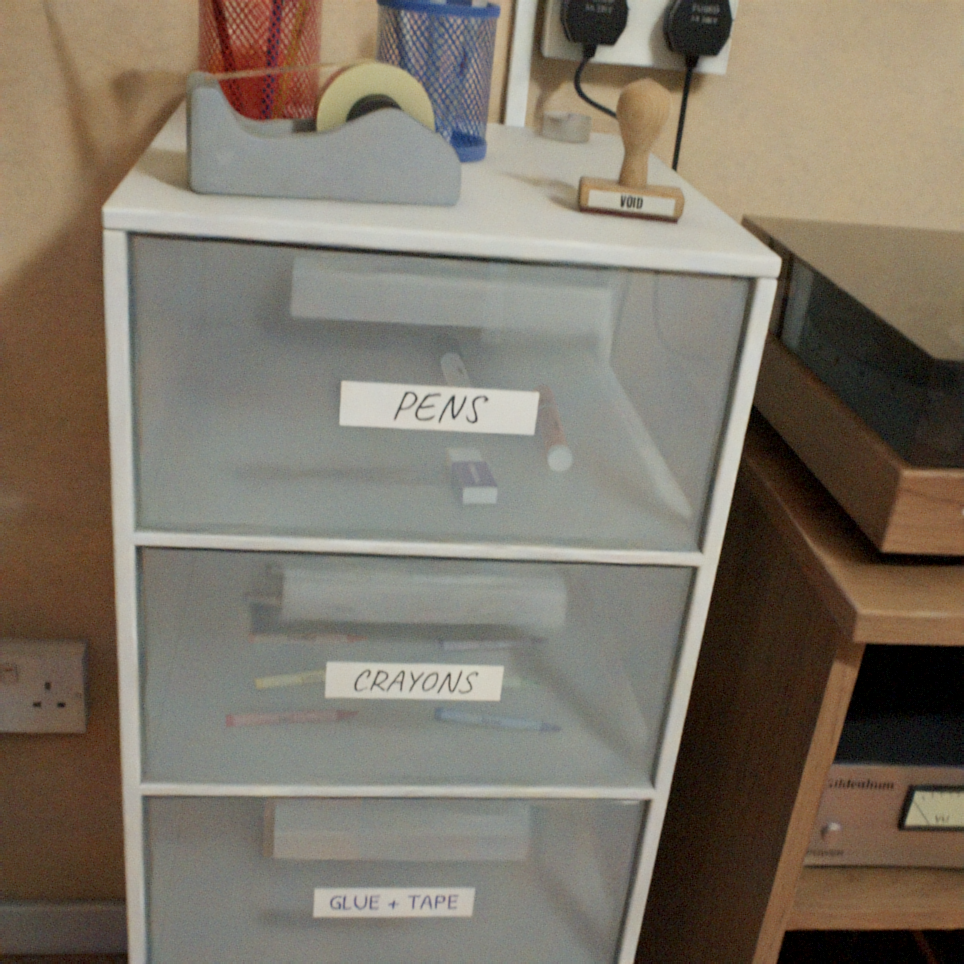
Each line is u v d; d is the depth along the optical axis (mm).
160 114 965
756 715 857
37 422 1067
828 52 1001
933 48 1009
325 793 786
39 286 1014
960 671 968
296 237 623
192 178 645
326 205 658
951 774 848
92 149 971
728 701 915
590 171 831
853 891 869
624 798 816
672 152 1024
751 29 986
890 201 1064
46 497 1099
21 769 1228
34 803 1249
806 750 770
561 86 990
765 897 826
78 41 934
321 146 653
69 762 1231
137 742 752
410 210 669
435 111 787
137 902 808
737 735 893
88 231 999
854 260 1085
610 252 646
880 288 966
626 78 992
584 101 951
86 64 942
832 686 745
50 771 1233
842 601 705
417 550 713
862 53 1005
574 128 926
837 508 807
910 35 1003
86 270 1013
